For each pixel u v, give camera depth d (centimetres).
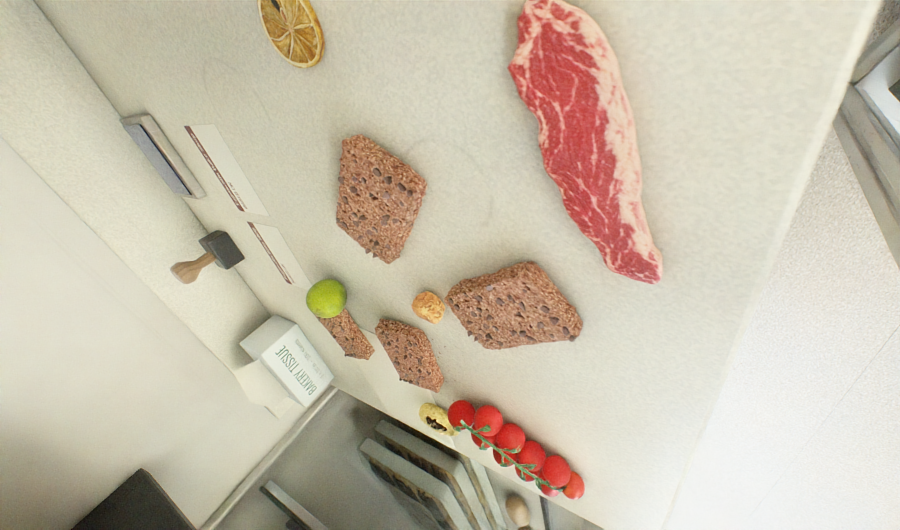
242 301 58.6
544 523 86.9
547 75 14.9
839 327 102.0
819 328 105.0
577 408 31.2
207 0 23.7
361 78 21.2
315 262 40.2
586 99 14.7
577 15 13.2
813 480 142.2
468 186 22.1
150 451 53.2
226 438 62.6
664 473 30.5
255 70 25.5
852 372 108.0
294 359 58.8
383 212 25.7
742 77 12.6
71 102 39.2
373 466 76.7
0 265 38.4
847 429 120.6
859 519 142.5
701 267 17.6
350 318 44.2
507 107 17.7
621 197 16.6
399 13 17.5
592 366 26.6
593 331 24.3
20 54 35.8
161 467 54.8
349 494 89.1
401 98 20.6
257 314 61.1
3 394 40.2
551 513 82.5
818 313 102.5
